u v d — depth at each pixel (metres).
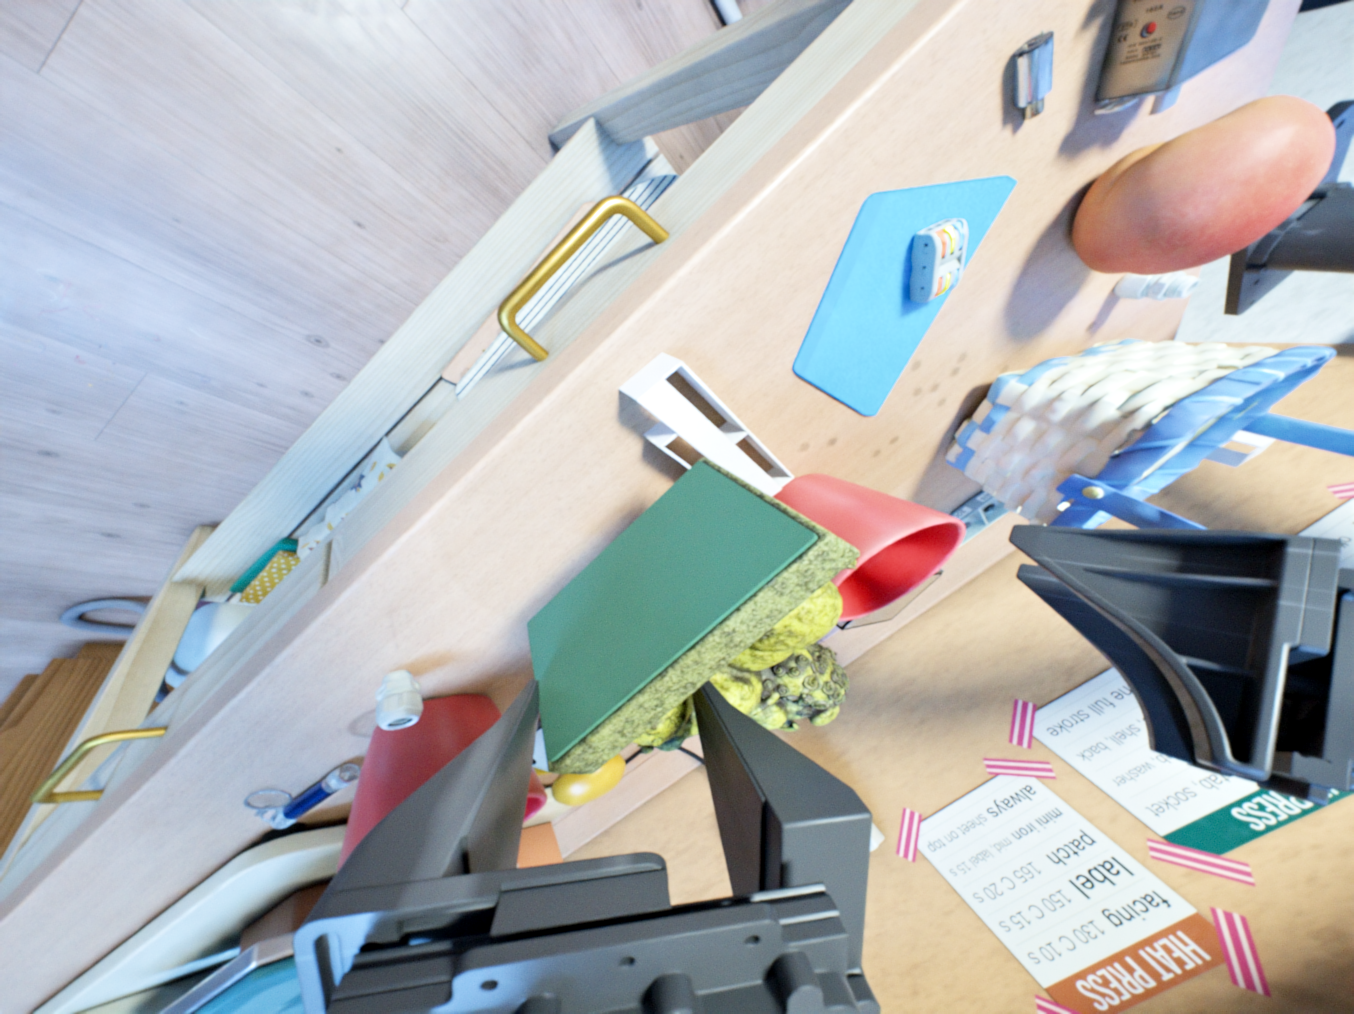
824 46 0.254
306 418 0.872
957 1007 0.390
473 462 0.200
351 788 0.345
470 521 0.215
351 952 0.074
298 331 0.774
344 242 0.720
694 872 0.558
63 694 0.891
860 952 0.100
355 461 0.771
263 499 0.750
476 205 0.757
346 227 0.708
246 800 0.292
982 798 0.441
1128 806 0.387
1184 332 0.535
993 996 0.381
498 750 0.116
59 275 0.620
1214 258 0.217
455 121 0.678
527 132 0.721
